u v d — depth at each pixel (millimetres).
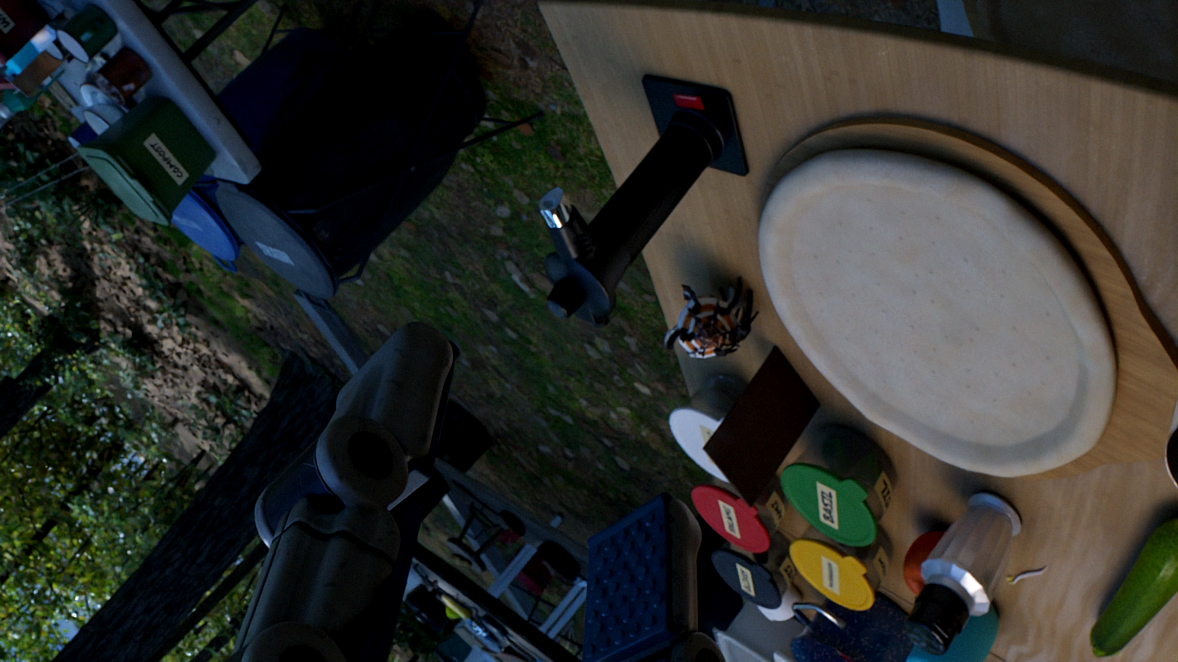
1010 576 559
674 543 166
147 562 6230
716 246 618
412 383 154
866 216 442
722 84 478
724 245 608
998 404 443
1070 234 314
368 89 1876
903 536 671
